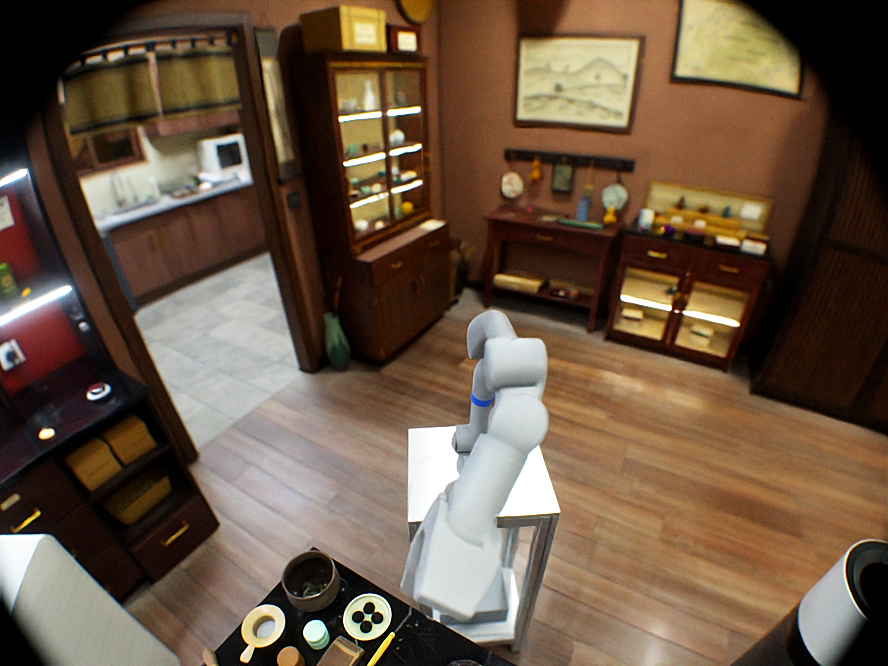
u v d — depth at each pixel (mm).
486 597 1424
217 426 2540
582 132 2870
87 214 1501
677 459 2234
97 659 993
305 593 844
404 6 2573
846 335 2152
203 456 2334
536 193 3278
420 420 2544
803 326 2262
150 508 1692
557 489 2102
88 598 1028
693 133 2520
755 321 2913
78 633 949
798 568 1666
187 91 1714
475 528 472
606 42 2476
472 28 2832
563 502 2037
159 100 3597
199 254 4260
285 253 2443
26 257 1348
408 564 503
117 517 1581
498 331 585
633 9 2295
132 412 1585
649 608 1595
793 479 2071
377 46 2091
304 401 2720
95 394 1367
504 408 488
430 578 425
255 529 1946
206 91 1774
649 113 2591
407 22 2664
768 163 2378
